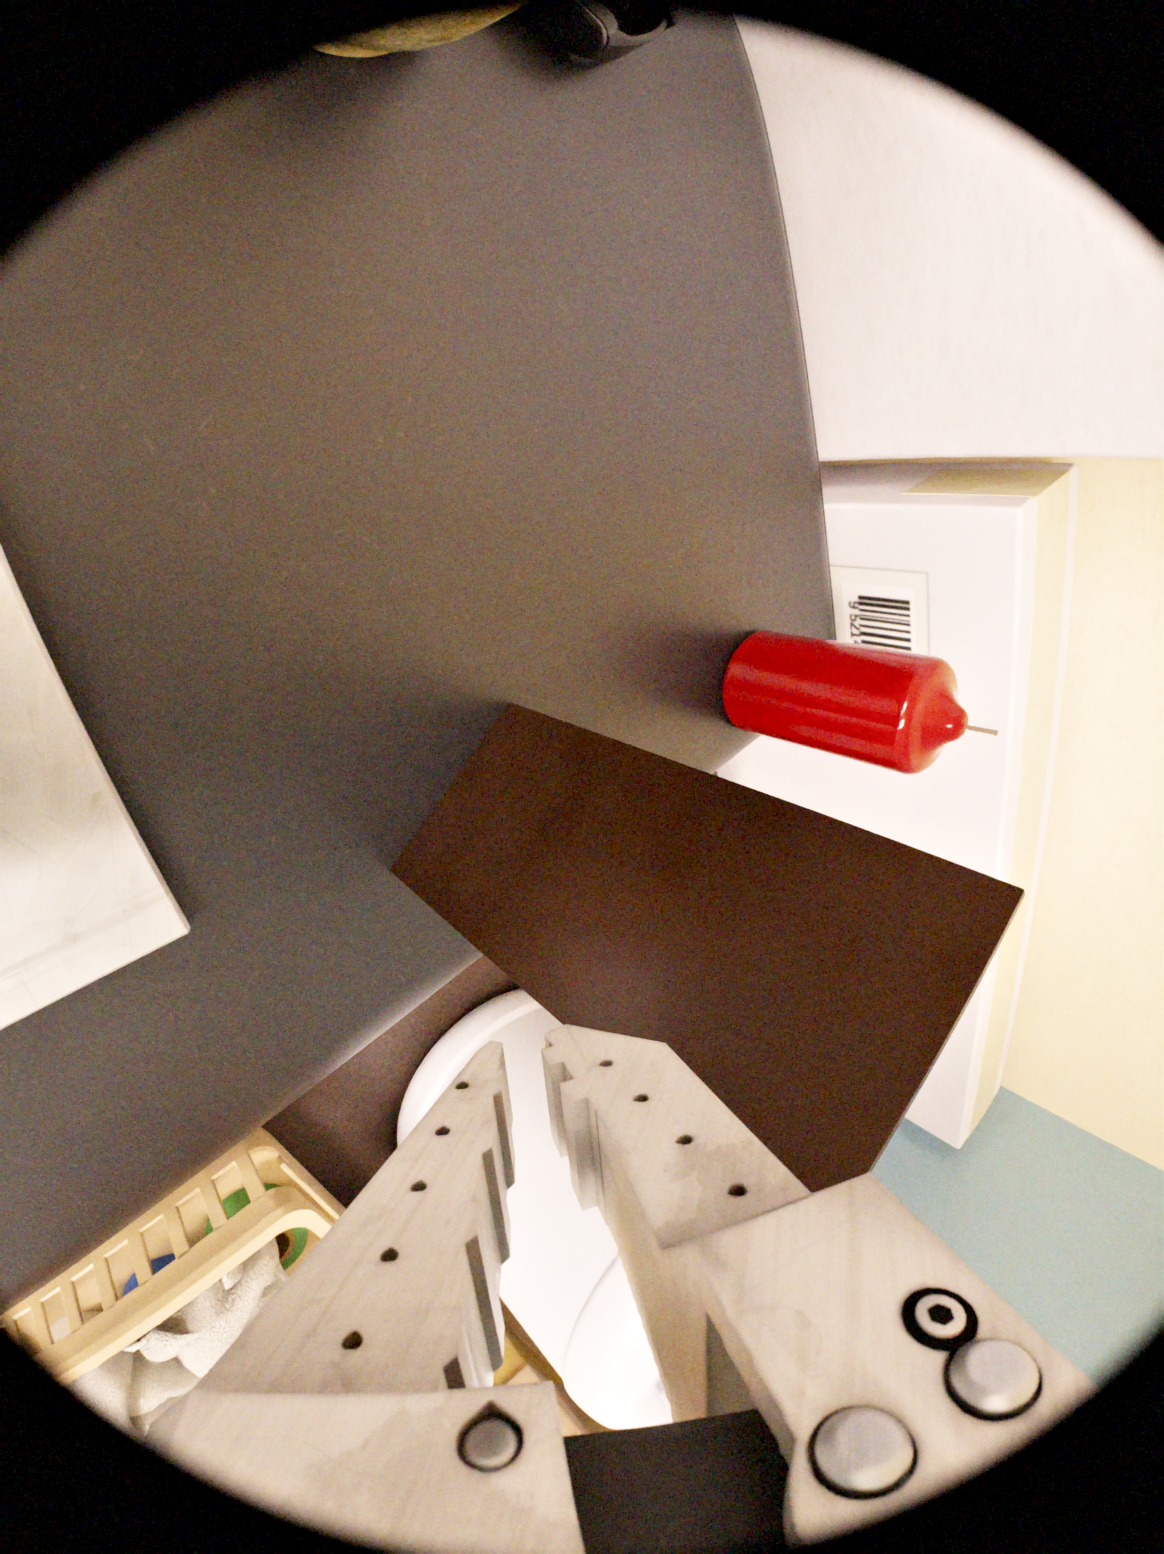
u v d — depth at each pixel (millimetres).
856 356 322
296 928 219
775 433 293
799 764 502
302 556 188
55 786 158
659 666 289
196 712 182
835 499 373
